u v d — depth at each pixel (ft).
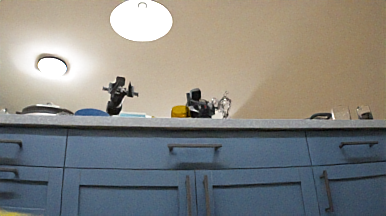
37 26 8.989
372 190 3.878
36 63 10.621
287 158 3.887
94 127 3.652
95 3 8.468
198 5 8.883
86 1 8.360
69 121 3.584
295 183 3.772
